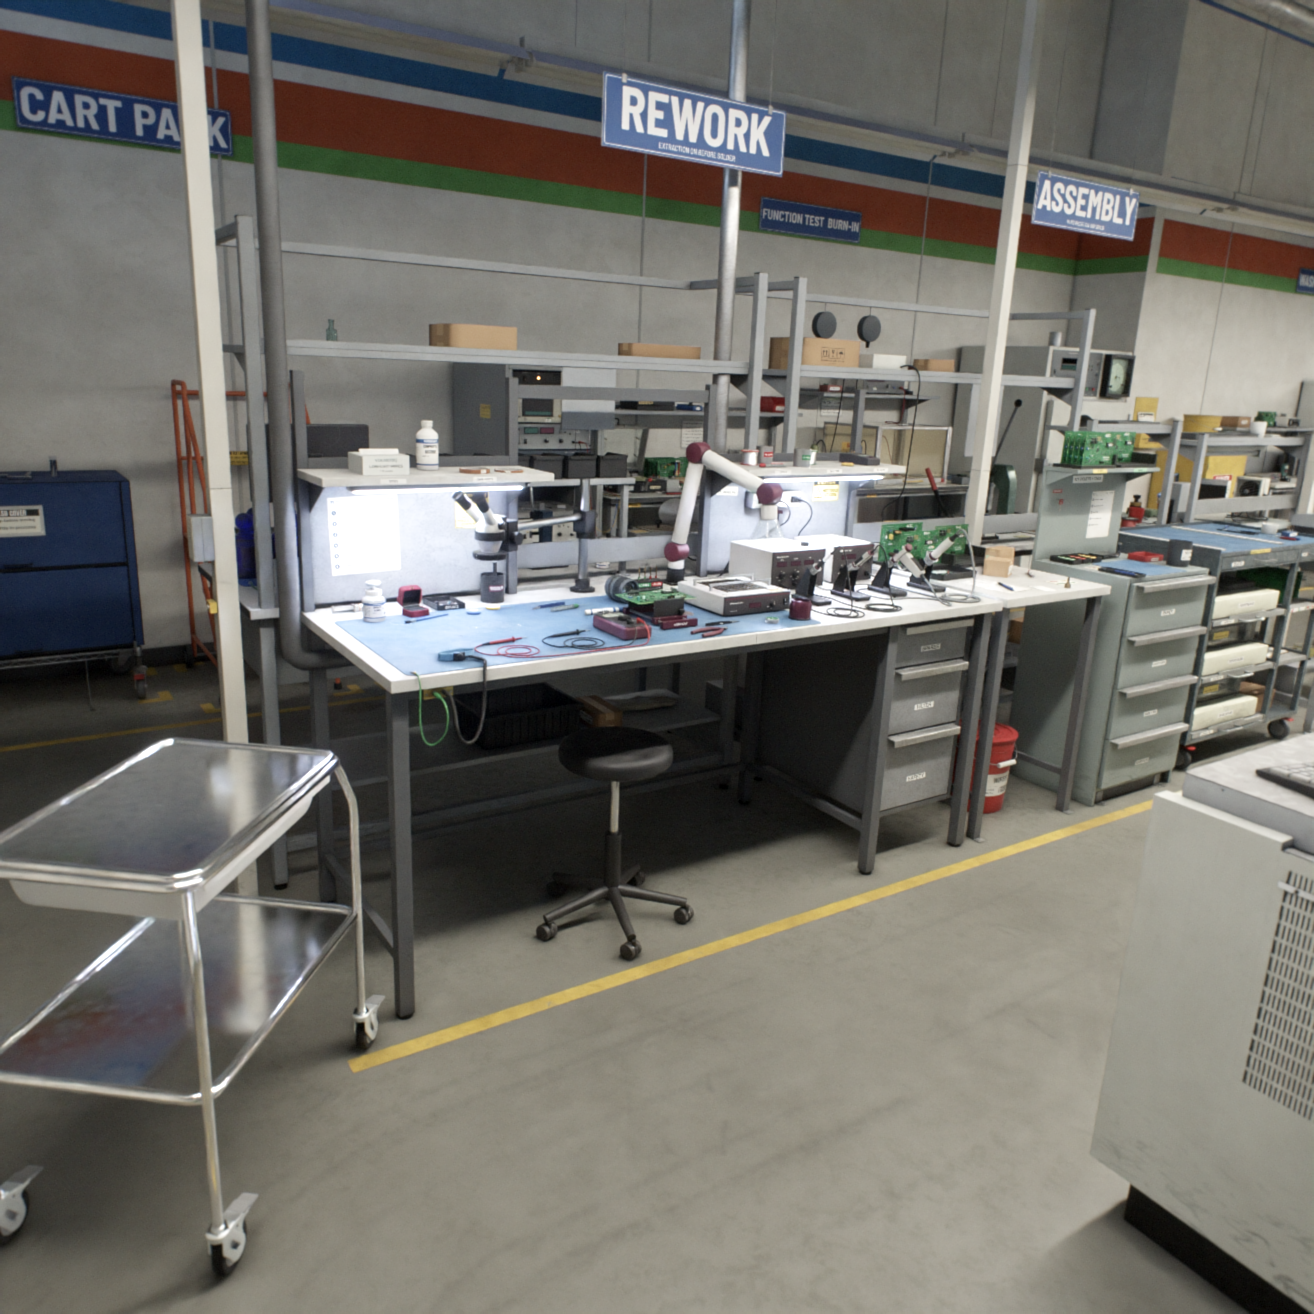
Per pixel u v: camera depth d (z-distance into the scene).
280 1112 2.265
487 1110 2.297
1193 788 1.826
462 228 5.746
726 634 2.863
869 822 3.407
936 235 7.676
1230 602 4.413
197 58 2.471
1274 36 8.272
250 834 1.857
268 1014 1.985
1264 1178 1.753
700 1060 2.494
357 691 5.145
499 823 3.401
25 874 1.692
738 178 3.504
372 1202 2.034
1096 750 4.052
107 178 4.793
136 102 4.773
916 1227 2.028
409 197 5.551
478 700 3.848
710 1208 2.054
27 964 2.767
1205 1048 1.816
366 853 3.466
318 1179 2.085
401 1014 2.590
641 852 3.557
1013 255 4.094
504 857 3.479
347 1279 1.861
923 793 3.582
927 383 7.993
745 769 3.945
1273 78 8.397
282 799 1.985
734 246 3.560
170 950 2.183
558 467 3.388
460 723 3.744
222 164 5.034
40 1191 2.027
